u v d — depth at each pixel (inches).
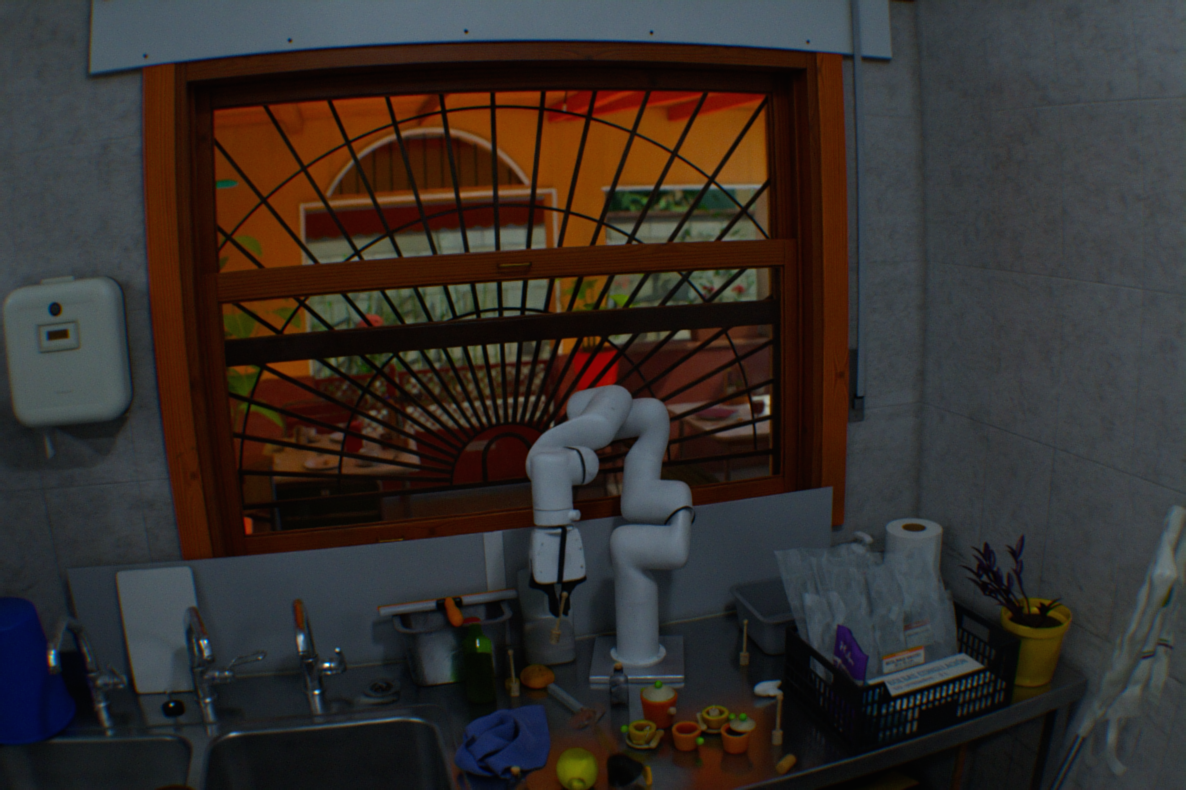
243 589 77.88
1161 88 58.79
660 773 64.69
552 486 68.55
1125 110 63.05
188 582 75.54
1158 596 55.56
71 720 67.73
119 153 69.62
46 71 66.00
